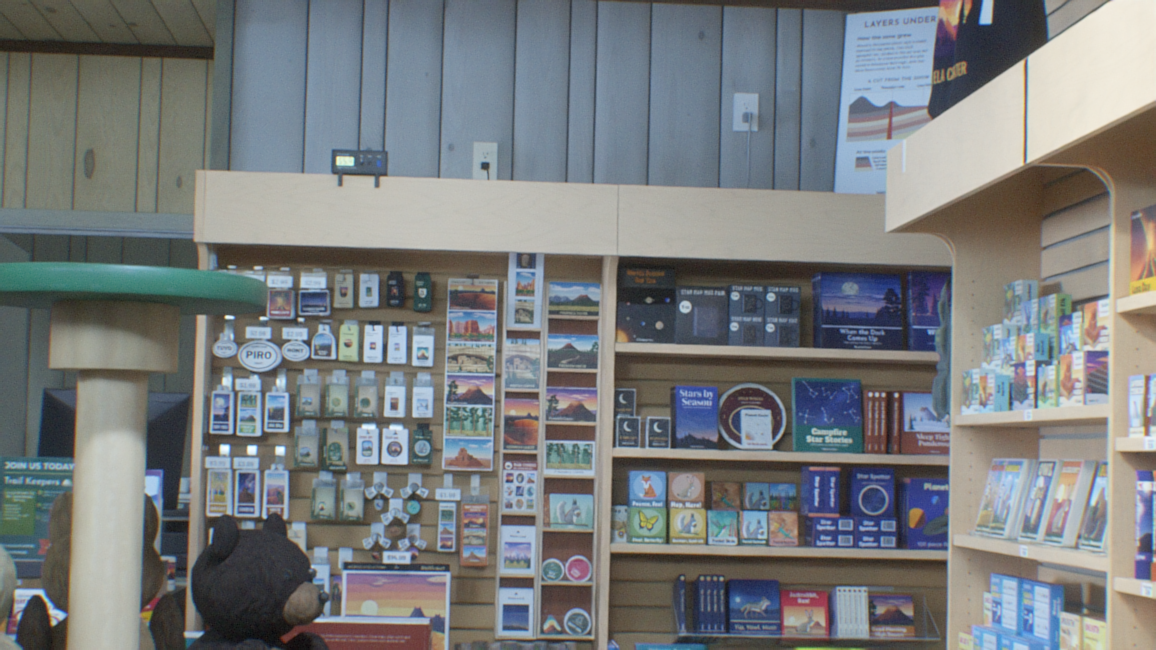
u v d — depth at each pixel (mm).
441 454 6200
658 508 6009
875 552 6041
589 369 6151
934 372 6326
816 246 5933
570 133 6326
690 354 6093
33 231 7451
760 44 6387
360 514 6062
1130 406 3767
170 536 9286
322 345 6112
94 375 1276
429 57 6309
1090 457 4593
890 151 4985
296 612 1232
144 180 7444
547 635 6097
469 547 6055
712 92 6366
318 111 6274
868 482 6110
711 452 6024
